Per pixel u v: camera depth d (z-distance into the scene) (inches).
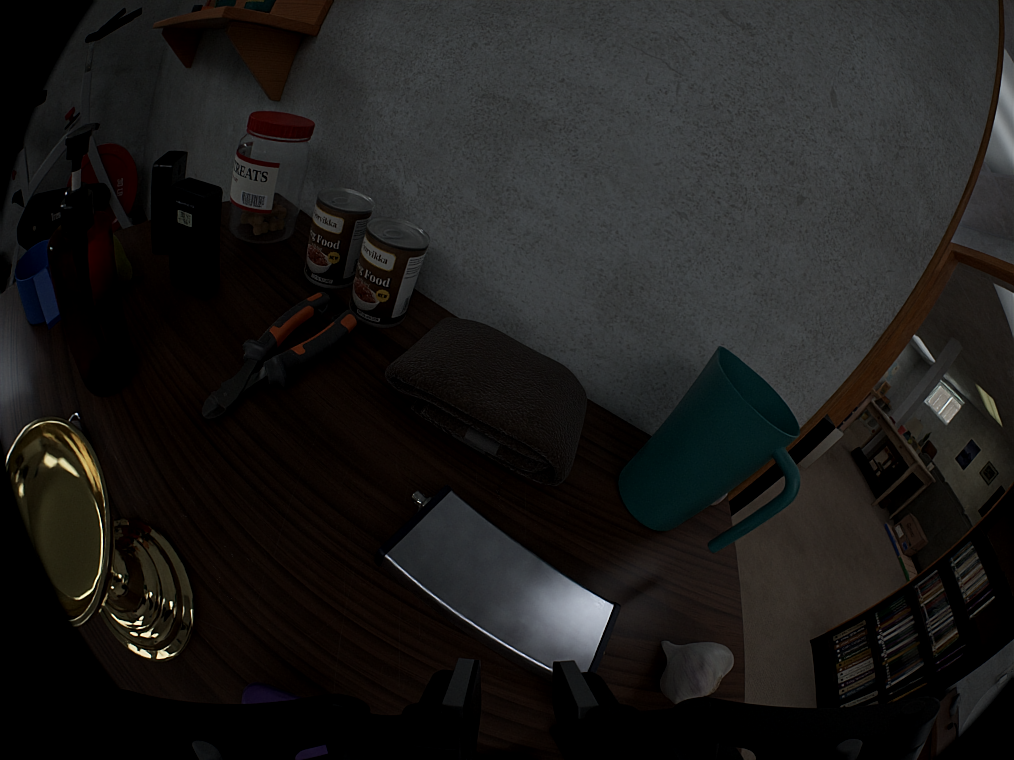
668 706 6.15
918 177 10.12
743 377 13.48
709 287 15.57
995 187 25.29
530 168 15.44
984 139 6.79
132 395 4.92
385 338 14.36
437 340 14.22
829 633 32.23
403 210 17.81
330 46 14.43
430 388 11.64
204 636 2.48
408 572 6.60
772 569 48.61
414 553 7.10
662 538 12.66
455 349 13.82
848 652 26.35
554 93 13.76
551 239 16.57
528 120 14.53
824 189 12.29
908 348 218.17
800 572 50.24
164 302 7.81
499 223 16.86
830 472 102.47
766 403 12.89
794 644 33.62
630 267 16.17
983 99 5.69
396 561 6.67
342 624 5.22
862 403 88.90
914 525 75.64
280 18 10.55
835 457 119.77
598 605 8.04
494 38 13.09
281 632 4.07
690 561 12.10
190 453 5.65
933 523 73.79
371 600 6.19
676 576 11.17
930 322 127.75
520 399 13.14
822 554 58.08
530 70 13.51
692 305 16.10
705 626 9.40
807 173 12.28
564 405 14.29
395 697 4.27
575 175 15.11
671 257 15.51
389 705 4.00
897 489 105.59
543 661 6.01
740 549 50.47
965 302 71.28
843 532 70.64
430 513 8.28
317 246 13.39
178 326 7.81
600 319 17.54
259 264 12.93
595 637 7.09
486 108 14.68
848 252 12.96
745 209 13.78
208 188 7.68
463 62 13.88
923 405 192.91
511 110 14.49
